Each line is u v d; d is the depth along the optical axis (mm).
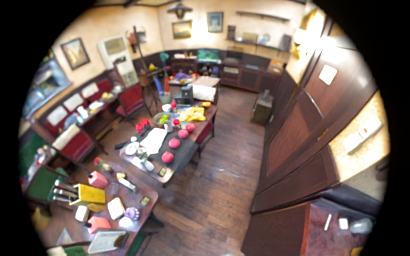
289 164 727
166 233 1003
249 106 2410
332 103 378
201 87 1226
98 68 1615
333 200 336
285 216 550
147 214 580
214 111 1173
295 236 386
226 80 2785
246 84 2639
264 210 837
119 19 1297
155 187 1314
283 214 580
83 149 1221
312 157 483
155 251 879
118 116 2271
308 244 290
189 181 1370
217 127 1949
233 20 1718
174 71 3182
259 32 1734
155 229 1020
